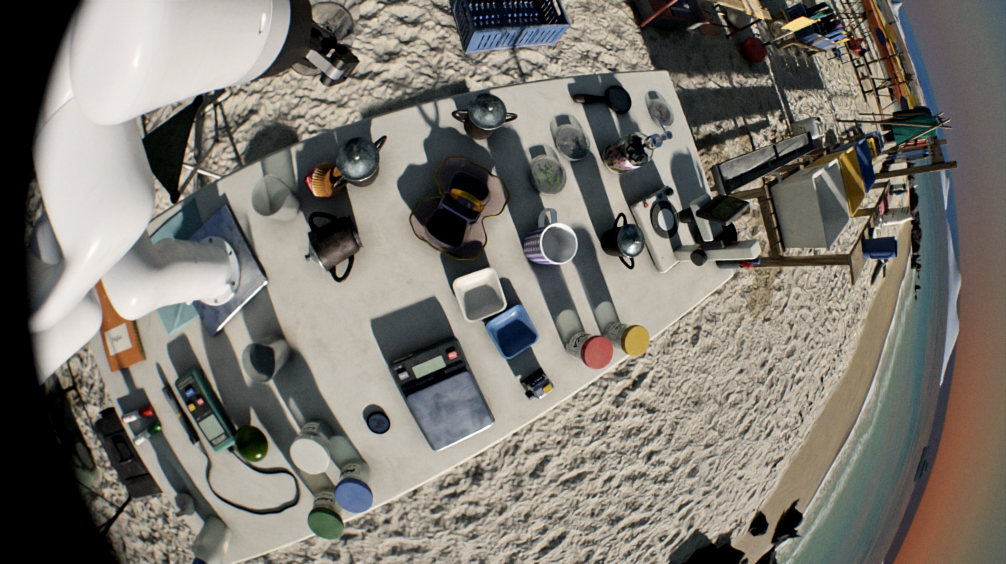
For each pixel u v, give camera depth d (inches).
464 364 23.45
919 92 295.13
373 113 43.95
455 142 25.18
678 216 33.08
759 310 99.24
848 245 157.75
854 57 242.88
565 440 60.12
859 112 211.06
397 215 22.48
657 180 37.30
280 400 15.89
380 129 21.68
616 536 65.09
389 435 20.54
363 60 42.28
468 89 53.20
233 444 12.45
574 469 60.63
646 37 78.63
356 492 15.41
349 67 8.14
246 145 31.38
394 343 21.75
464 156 25.60
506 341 26.77
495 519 50.10
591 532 61.40
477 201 21.31
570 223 30.89
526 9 58.95
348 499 14.94
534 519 54.47
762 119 108.62
